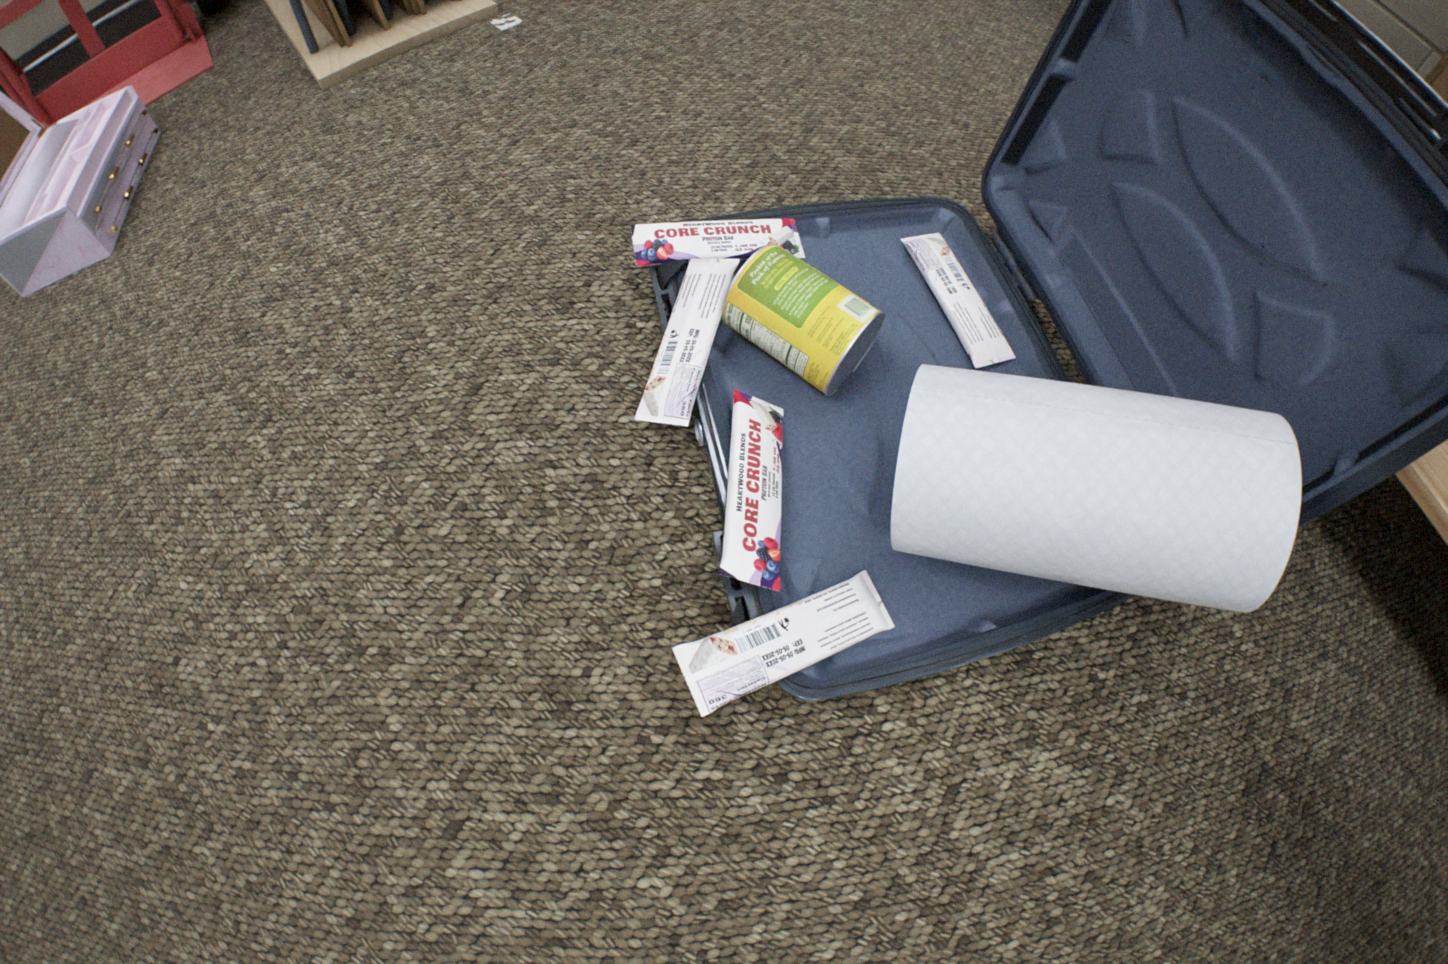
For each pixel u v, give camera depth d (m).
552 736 0.384
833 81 0.723
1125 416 0.312
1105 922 0.323
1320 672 0.398
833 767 0.380
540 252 0.571
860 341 0.455
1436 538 0.455
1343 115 0.240
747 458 0.436
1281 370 0.318
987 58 0.784
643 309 0.542
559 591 0.429
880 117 0.690
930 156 0.660
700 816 0.364
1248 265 0.333
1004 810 0.364
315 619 0.409
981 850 0.352
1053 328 0.551
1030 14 0.881
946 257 0.553
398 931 0.317
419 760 0.371
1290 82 0.267
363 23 0.769
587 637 0.415
